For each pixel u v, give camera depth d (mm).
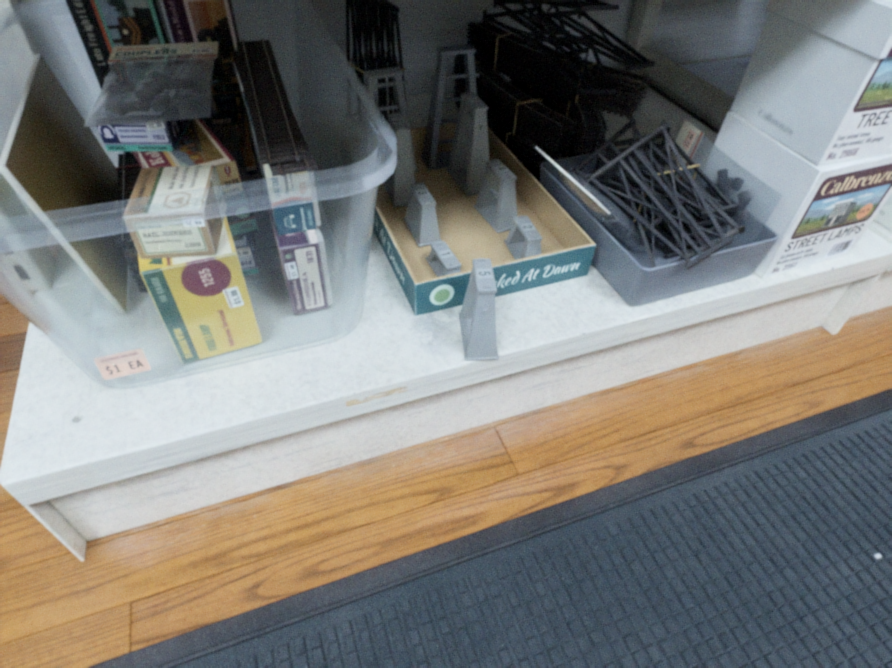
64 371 428
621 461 535
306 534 476
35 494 378
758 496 510
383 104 673
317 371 436
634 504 500
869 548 479
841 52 420
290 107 427
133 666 402
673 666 410
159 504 464
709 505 500
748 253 498
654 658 413
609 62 892
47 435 388
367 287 506
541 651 415
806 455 540
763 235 514
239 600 437
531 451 540
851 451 545
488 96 665
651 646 418
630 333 501
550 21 678
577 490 513
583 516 490
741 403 589
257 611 430
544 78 635
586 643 419
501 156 635
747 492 510
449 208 594
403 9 732
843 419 576
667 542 476
